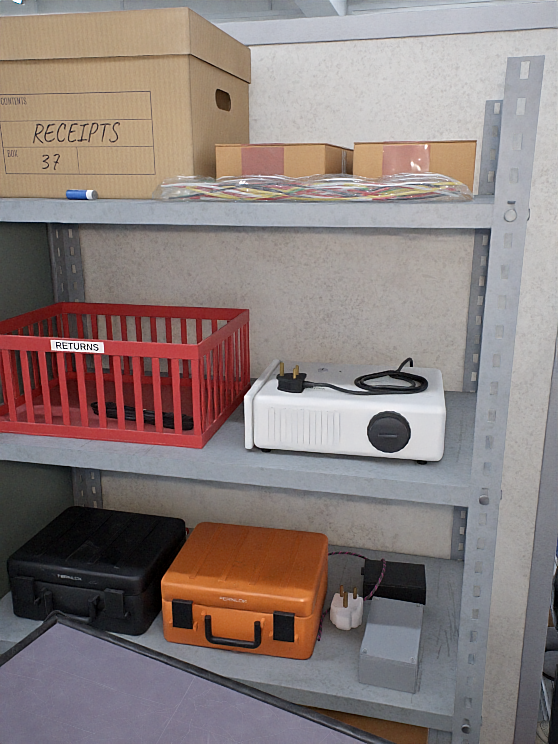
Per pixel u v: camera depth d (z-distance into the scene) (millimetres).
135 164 1024
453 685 1086
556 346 1282
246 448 1055
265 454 1031
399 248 1303
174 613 1150
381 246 1310
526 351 1302
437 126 1229
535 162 1208
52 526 1342
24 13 5511
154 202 913
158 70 977
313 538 1291
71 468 1620
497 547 1426
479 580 951
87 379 1401
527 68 1172
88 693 838
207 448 1055
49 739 772
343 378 1091
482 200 925
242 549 1254
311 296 1370
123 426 1072
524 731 1528
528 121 779
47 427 1102
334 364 1174
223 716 800
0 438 1101
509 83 773
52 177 1061
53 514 1546
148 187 1029
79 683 854
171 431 1114
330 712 1241
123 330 1352
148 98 992
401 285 1322
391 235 1300
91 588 1194
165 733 777
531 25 1150
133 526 1339
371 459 1012
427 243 1289
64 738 773
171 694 834
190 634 1169
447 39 1188
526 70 1173
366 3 4912
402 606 1192
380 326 1354
